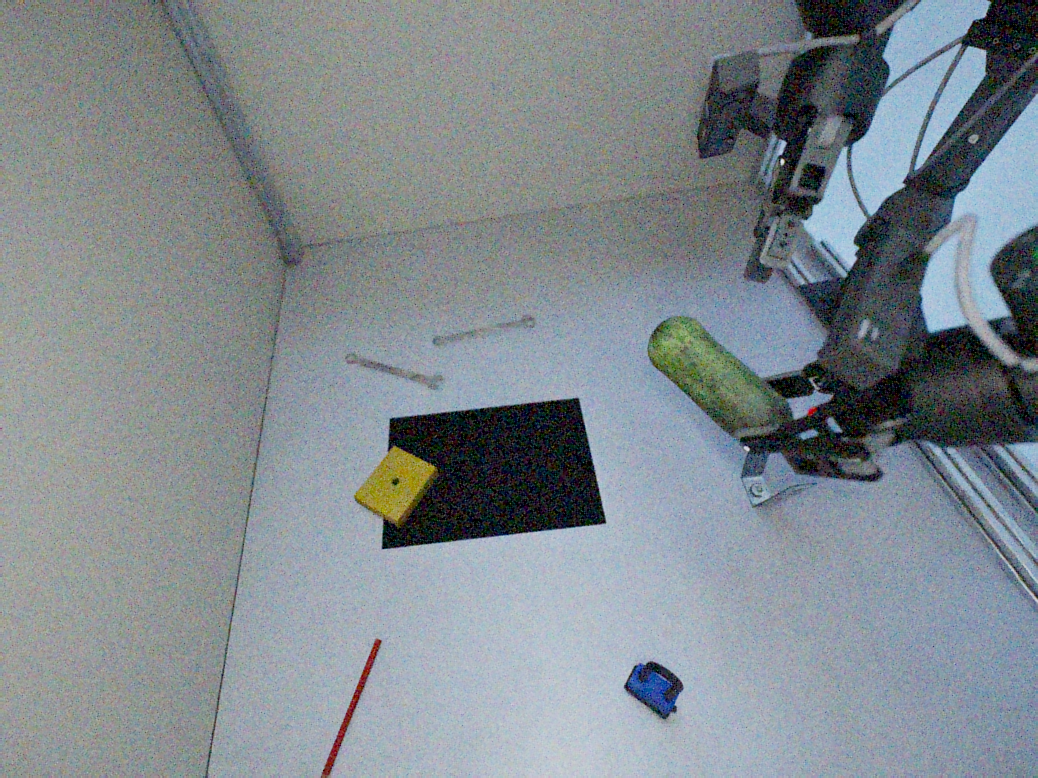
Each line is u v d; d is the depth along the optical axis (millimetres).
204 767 539
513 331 908
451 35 844
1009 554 611
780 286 942
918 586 616
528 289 973
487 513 700
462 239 1078
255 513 719
